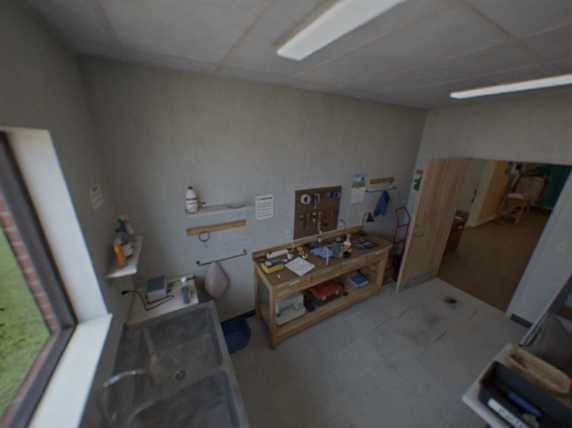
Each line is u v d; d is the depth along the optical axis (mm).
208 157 1880
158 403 1082
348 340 2387
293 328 2334
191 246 2040
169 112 1643
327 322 2619
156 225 1832
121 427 976
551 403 1153
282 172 2299
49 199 950
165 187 1781
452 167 2745
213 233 2112
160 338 1578
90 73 1373
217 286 2160
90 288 1130
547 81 1547
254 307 2671
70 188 1004
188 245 2022
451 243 4159
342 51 1220
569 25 904
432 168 2578
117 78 1443
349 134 2611
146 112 1573
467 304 2959
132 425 1016
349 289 2967
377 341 2382
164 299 1753
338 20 811
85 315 1155
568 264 2253
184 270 2075
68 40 1151
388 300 3004
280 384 1943
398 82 1824
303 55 1150
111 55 1351
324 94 2273
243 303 2564
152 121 1607
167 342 1613
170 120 1661
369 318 2691
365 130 2725
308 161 2426
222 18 911
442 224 3073
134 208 1715
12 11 774
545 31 956
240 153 2011
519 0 760
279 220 2467
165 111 1628
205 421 1215
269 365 2105
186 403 1168
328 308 2622
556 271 2332
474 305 2944
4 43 707
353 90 2129
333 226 2923
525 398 1237
